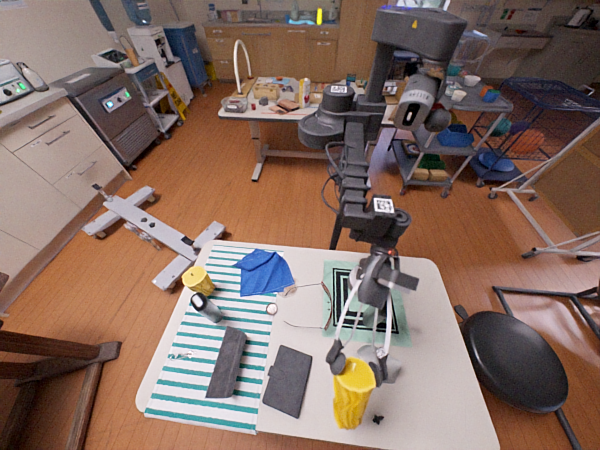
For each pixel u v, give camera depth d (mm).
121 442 992
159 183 2195
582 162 1481
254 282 726
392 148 2354
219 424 508
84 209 1834
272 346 615
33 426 1024
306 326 649
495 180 2209
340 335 632
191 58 3334
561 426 1018
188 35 3200
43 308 1388
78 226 1796
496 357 793
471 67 3890
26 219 1410
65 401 1086
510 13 3266
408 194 2076
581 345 1239
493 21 3383
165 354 602
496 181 2199
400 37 400
